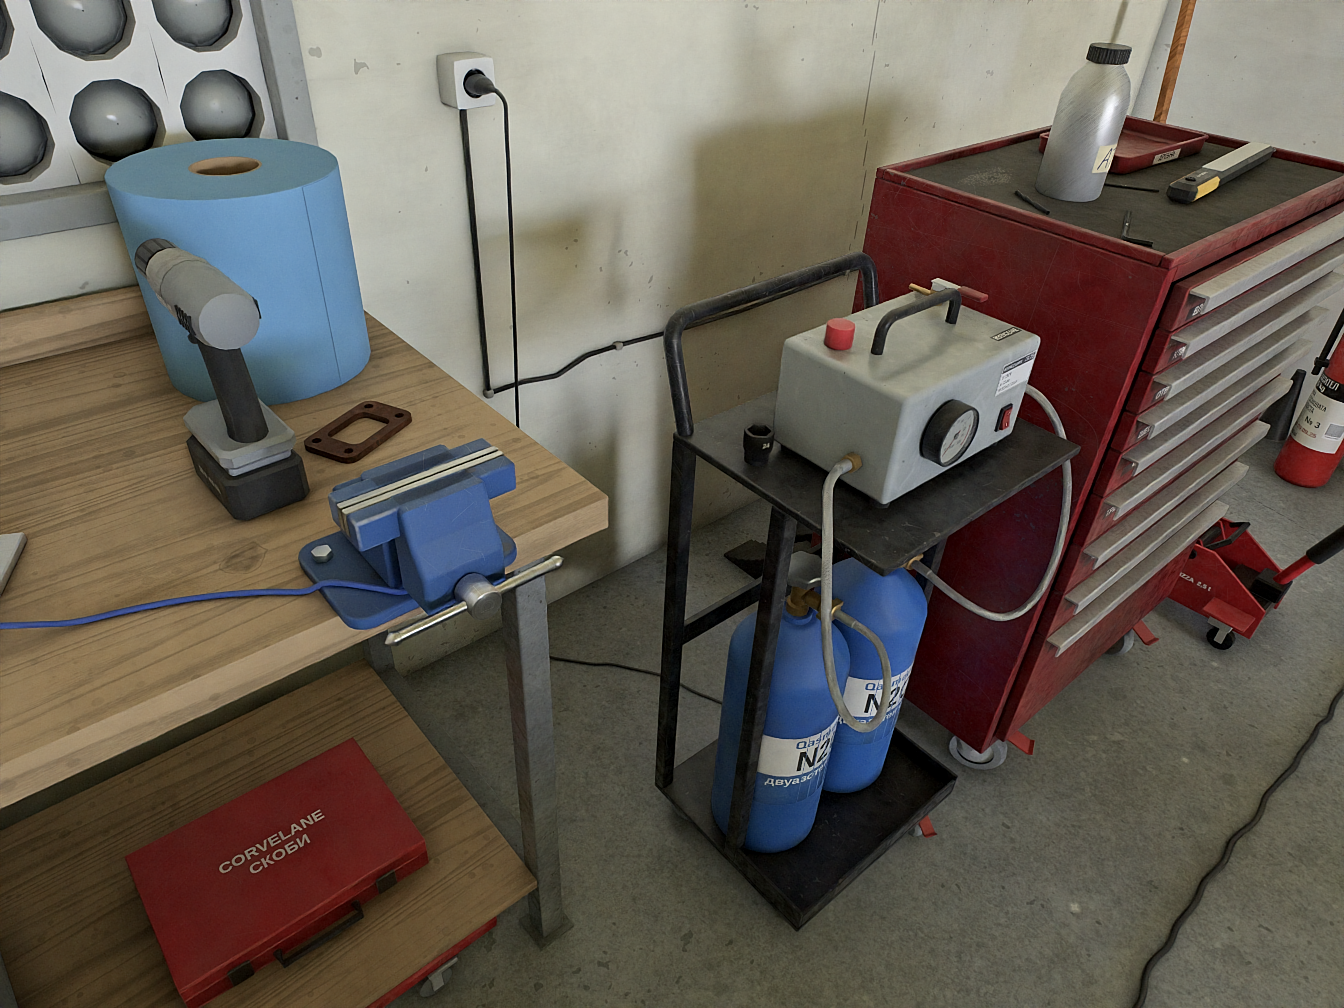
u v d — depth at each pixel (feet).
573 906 4.831
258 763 4.826
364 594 2.551
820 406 3.327
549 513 2.971
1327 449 8.170
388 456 3.205
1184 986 4.618
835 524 3.247
